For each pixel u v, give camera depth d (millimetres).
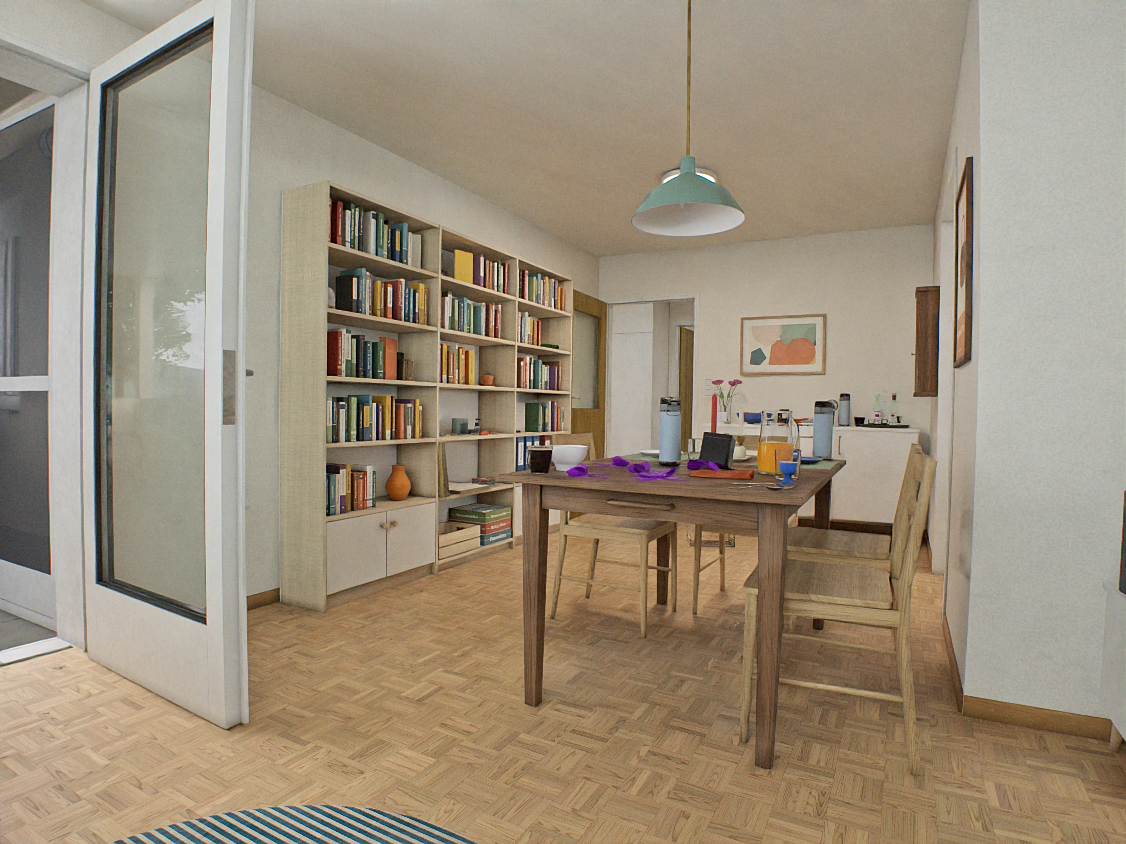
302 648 2419
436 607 2967
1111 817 1397
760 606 1631
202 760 1619
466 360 3862
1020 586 1858
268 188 2892
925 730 1837
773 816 1441
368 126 3245
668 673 2257
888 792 1529
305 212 2861
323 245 2805
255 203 2835
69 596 2359
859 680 2197
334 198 2996
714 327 5538
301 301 2880
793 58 2537
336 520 2909
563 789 1546
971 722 1880
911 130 3153
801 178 3881
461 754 1698
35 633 2454
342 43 2476
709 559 4015
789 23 2299
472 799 1497
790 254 5219
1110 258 1738
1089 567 1774
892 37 2356
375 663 2297
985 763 1650
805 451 4758
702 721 1903
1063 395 1801
